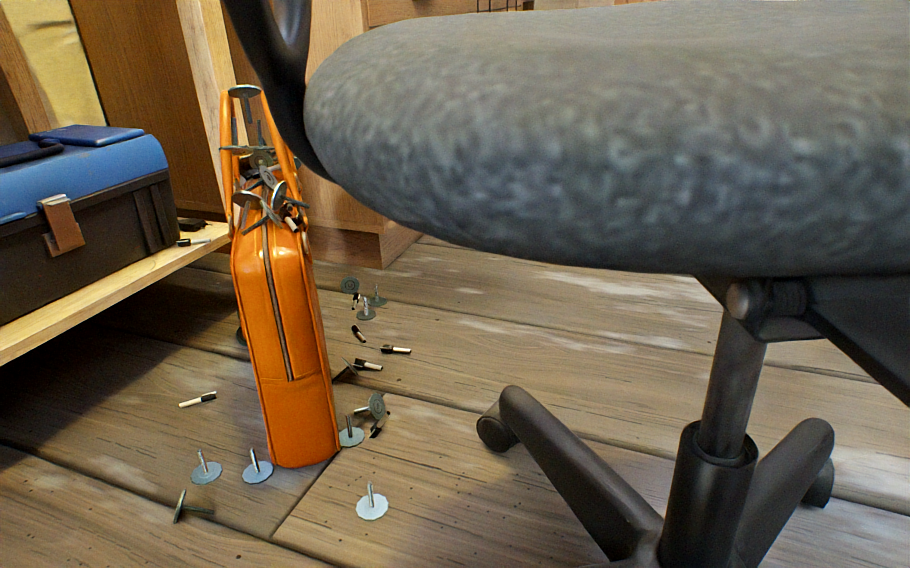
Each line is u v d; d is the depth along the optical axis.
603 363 0.893
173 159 1.296
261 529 0.641
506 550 0.605
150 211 0.888
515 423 0.664
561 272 1.183
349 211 1.177
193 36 0.870
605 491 0.525
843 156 0.141
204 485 0.701
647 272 0.183
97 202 0.800
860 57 0.160
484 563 0.592
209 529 0.642
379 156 0.185
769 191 0.145
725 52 0.169
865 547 0.593
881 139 0.141
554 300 1.078
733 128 0.145
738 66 0.160
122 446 0.767
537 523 0.634
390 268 1.232
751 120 0.145
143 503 0.679
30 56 1.170
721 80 0.155
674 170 0.147
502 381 0.861
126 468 0.730
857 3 0.349
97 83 1.281
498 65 0.180
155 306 1.117
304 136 0.308
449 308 1.067
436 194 0.174
